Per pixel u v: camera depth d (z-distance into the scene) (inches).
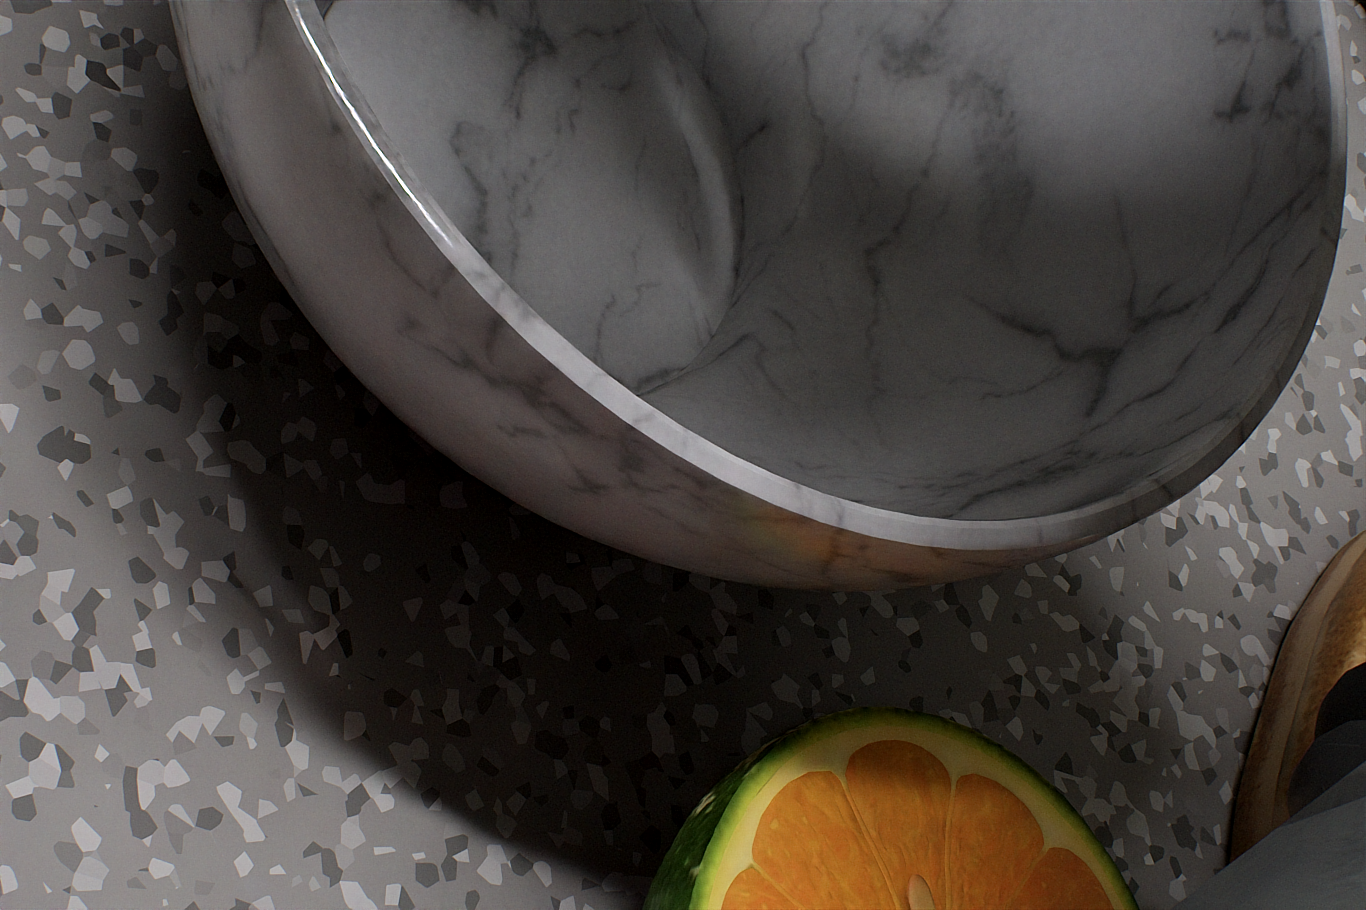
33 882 10.84
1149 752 14.04
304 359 12.24
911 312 13.14
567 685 12.39
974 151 13.45
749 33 13.67
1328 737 9.72
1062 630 14.01
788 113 13.63
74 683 11.19
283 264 10.59
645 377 13.01
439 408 10.33
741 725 12.81
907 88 13.60
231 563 11.73
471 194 12.84
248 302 12.19
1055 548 10.69
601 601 12.63
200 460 11.82
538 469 10.30
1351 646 14.12
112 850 11.05
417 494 12.32
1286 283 11.98
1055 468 12.01
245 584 11.73
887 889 11.45
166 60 12.38
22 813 10.90
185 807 11.27
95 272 11.85
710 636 12.88
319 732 11.69
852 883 11.36
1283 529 15.06
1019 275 13.09
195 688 11.46
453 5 13.14
